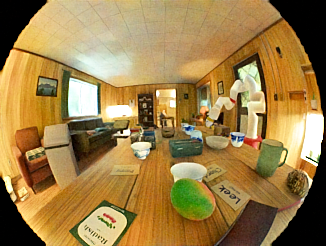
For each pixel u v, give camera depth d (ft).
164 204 0.509
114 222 0.331
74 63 5.446
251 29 1.879
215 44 4.610
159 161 1.128
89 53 4.944
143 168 0.977
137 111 16.552
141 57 7.105
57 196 0.348
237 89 2.320
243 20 1.619
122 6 1.927
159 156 1.265
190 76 11.994
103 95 12.210
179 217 0.394
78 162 4.889
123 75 10.891
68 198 0.391
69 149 2.696
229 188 0.527
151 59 7.584
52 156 2.125
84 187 0.573
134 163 1.082
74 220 0.241
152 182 0.749
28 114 2.341
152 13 2.629
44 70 3.041
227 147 1.340
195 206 0.298
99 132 7.921
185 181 0.392
